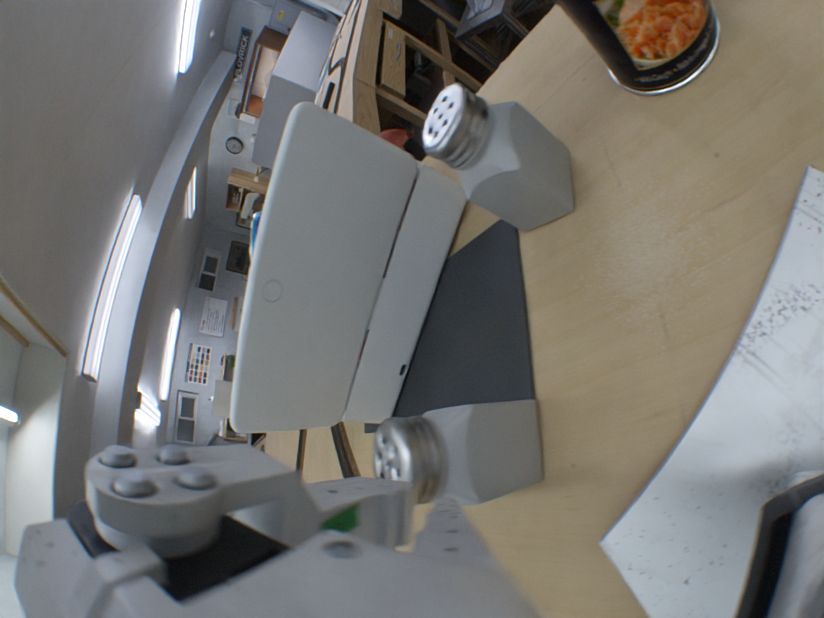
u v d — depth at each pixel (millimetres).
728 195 116
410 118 1141
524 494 198
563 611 155
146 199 2031
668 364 138
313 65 2257
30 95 412
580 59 201
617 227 170
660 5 99
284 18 2681
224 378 4952
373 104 919
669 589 103
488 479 161
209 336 4968
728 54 109
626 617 125
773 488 78
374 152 225
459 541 62
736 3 98
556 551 170
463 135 157
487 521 220
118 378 1637
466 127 155
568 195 193
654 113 152
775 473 78
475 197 195
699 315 127
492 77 293
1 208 423
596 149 187
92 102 852
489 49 1941
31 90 407
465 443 157
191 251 4578
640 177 159
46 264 796
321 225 222
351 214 234
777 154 93
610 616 132
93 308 1383
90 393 1406
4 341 527
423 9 2185
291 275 222
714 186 123
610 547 132
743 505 87
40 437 647
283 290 222
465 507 241
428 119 177
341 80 1109
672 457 117
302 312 239
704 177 127
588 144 192
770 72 90
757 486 84
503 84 276
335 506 66
